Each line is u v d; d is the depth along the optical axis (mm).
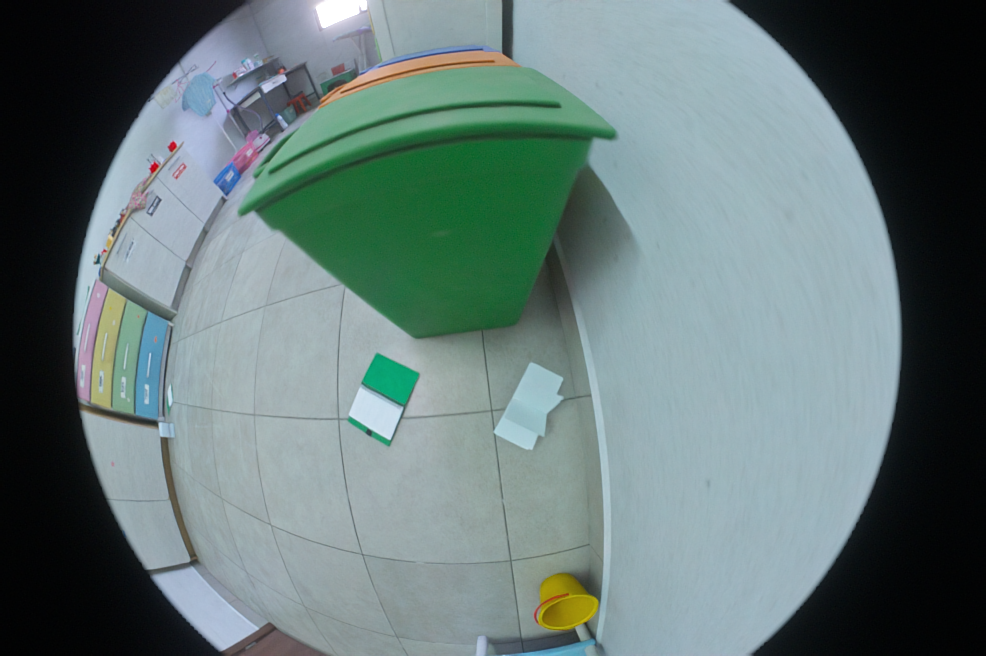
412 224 206
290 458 482
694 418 176
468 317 479
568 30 147
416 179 152
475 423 517
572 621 251
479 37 329
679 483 183
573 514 441
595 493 409
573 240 448
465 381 546
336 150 114
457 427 515
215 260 769
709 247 139
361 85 199
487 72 155
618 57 117
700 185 124
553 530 431
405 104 123
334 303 619
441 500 463
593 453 430
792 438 57
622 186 243
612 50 115
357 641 247
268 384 547
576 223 415
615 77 147
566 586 319
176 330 646
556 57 229
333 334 590
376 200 167
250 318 622
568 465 480
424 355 566
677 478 189
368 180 142
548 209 209
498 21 265
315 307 618
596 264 372
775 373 83
